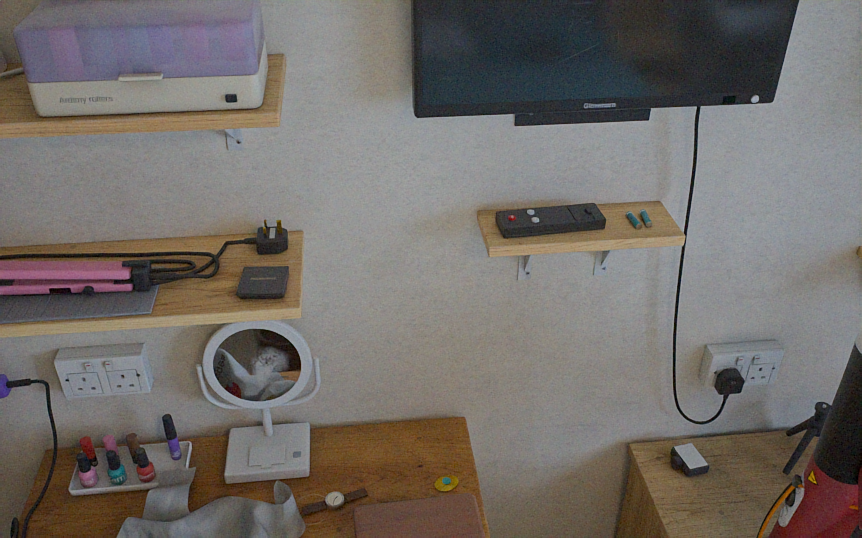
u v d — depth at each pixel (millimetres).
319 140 1254
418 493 1437
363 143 1266
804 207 1436
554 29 1122
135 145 1223
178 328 1422
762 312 1565
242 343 1393
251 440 1506
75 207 1268
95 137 1208
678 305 1482
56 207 1264
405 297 1443
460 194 1338
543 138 1298
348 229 1350
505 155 1307
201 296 1181
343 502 1410
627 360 1594
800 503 1179
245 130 1230
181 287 1199
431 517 1277
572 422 1673
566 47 1139
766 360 1586
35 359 1422
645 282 1489
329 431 1562
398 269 1407
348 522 1384
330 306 1434
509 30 1115
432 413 1611
